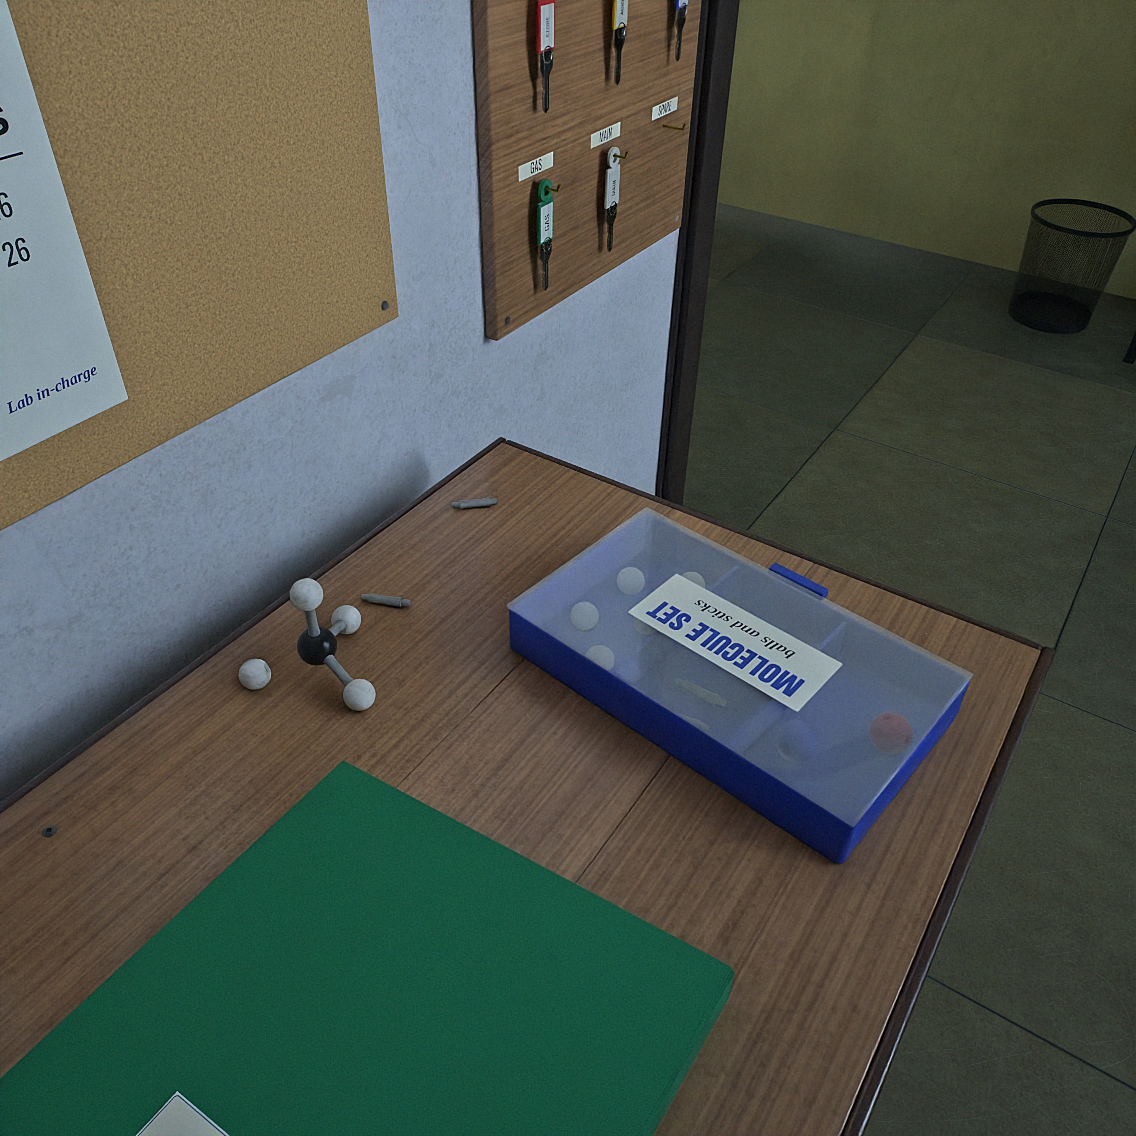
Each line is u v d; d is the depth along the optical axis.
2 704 0.588
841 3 2.896
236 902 0.478
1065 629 1.767
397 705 0.586
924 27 2.809
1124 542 1.969
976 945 1.290
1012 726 0.582
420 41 0.675
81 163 0.493
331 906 0.473
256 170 0.584
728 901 0.489
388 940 0.456
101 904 0.482
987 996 1.237
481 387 0.894
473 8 0.704
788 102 3.132
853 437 2.259
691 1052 0.412
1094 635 1.756
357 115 0.634
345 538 0.808
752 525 1.992
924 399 2.400
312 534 0.771
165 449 0.620
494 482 0.768
